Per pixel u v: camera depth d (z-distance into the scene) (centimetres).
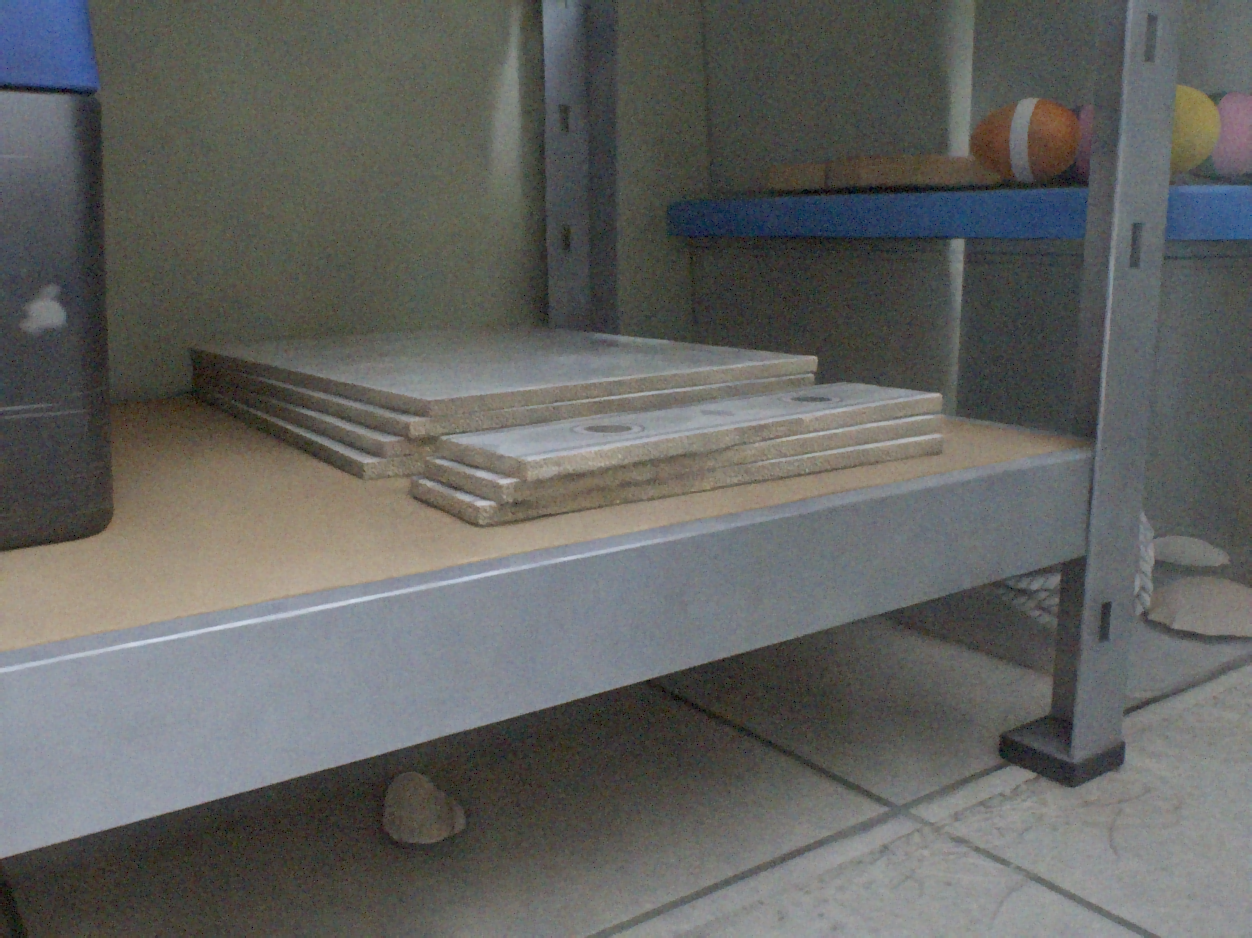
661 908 39.9
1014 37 95.3
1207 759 50.5
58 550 32.6
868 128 93.1
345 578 29.8
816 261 92.2
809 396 45.9
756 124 86.4
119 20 60.6
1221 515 86.3
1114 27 45.7
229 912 39.7
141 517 36.2
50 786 24.8
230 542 33.3
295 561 31.3
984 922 38.9
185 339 65.3
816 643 65.1
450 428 42.0
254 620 26.9
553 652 31.9
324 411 47.0
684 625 34.5
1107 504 46.1
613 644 33.1
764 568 36.1
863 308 96.2
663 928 38.7
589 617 32.5
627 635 33.4
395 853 43.5
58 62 30.6
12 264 30.9
